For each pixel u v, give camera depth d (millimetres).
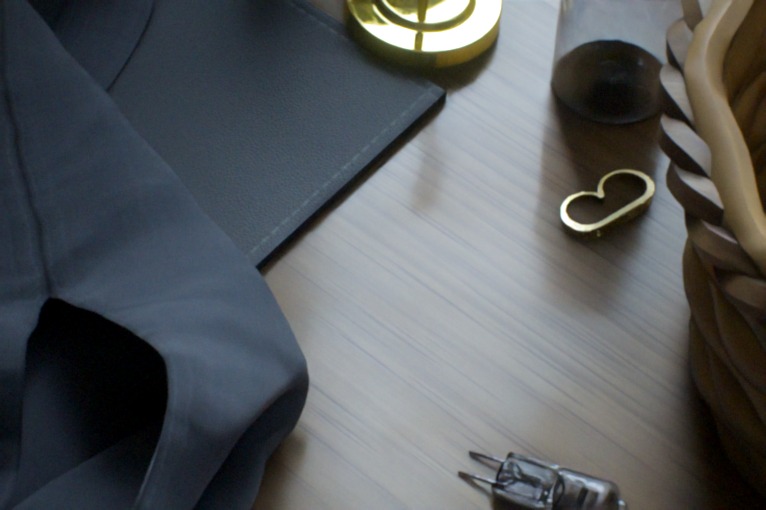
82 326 518
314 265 538
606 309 532
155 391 508
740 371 457
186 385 449
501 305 532
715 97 440
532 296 534
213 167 552
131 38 576
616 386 518
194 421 447
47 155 532
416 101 567
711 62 447
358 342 524
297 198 546
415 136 564
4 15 536
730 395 476
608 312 531
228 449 457
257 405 468
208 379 456
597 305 532
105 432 501
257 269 535
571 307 532
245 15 585
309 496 498
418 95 568
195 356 457
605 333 527
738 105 487
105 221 515
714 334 471
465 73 578
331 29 582
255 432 495
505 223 547
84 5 577
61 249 514
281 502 497
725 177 429
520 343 525
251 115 563
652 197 553
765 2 478
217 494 478
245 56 575
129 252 508
